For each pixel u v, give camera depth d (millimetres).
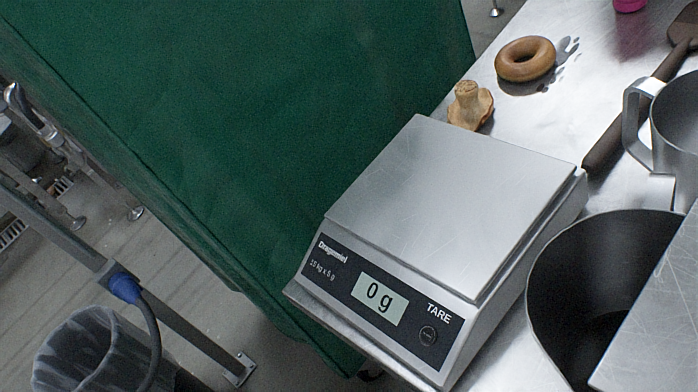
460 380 568
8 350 2229
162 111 771
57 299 2313
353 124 1044
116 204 2589
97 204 2653
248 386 1683
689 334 248
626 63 752
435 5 1089
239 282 1213
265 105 902
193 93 790
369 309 617
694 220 280
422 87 1161
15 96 1908
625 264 454
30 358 2148
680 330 251
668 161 490
